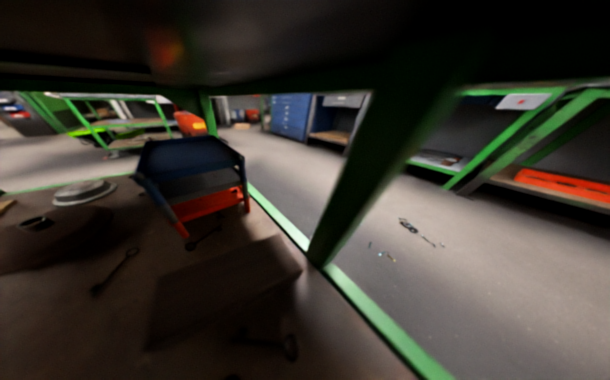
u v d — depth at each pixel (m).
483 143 1.222
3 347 0.265
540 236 0.717
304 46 0.143
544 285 0.523
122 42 0.205
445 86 0.115
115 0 0.116
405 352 0.271
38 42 0.211
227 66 0.236
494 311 0.455
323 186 1.103
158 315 0.256
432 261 0.595
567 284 0.527
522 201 0.975
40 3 0.122
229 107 3.609
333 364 0.254
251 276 0.315
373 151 0.176
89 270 0.385
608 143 0.866
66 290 0.344
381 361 0.258
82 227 0.429
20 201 0.630
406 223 0.762
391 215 0.833
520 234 0.726
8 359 0.253
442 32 0.109
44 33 0.180
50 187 0.739
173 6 0.084
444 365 0.359
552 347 0.389
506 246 0.664
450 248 0.650
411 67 0.126
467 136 1.277
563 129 0.953
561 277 0.548
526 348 0.387
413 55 0.123
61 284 0.355
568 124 0.935
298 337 0.282
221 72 0.290
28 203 0.619
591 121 0.880
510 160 0.810
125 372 0.243
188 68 0.257
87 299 0.330
